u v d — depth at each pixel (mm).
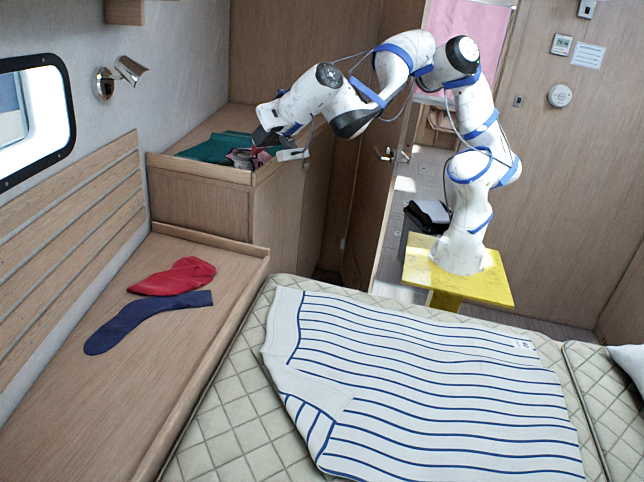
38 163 583
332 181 2032
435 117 5353
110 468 504
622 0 1340
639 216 1694
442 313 908
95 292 820
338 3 1634
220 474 516
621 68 1451
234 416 603
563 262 1900
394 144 1356
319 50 1748
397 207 3285
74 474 485
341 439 582
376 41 1686
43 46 558
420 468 549
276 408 628
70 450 515
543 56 1519
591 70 1489
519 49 1533
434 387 694
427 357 760
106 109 790
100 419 570
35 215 596
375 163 1604
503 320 2044
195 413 608
